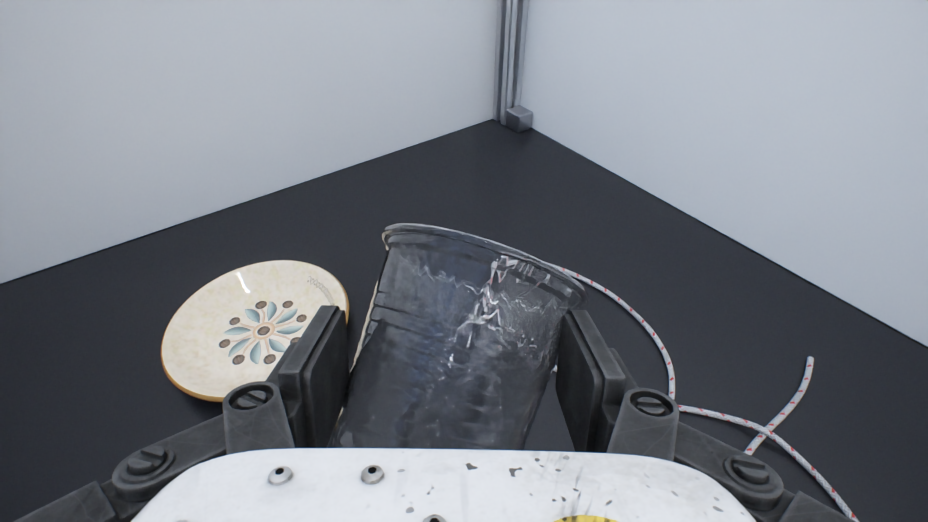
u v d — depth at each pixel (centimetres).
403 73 59.0
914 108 34.1
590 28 54.5
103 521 8.3
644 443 9.5
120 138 44.9
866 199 38.7
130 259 48.3
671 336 40.3
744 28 41.2
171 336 37.8
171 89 45.2
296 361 11.5
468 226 52.0
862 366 37.8
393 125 62.3
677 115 49.7
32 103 39.8
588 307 42.8
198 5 42.9
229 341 39.2
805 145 40.8
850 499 30.2
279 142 54.4
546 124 67.0
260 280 43.7
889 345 39.4
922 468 31.7
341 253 48.7
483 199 56.0
